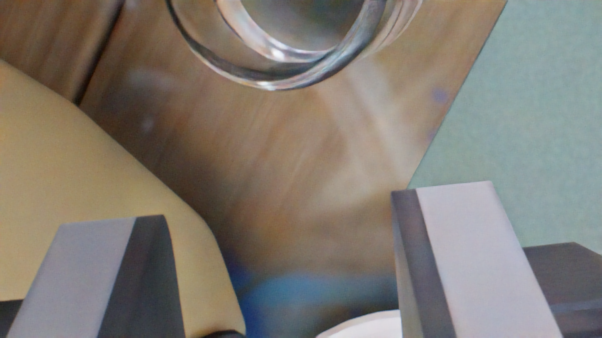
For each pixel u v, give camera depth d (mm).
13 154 264
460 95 270
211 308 271
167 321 87
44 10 323
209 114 314
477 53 293
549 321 70
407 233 83
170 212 275
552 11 262
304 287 313
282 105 308
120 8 323
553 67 264
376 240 307
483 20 292
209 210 318
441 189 91
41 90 289
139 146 321
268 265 315
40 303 75
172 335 89
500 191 271
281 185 311
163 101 317
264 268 316
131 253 82
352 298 310
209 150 315
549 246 91
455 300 73
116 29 318
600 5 260
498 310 71
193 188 318
